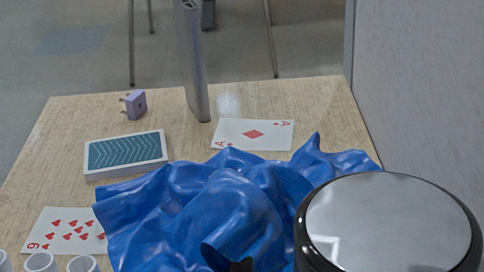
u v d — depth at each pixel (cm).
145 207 49.0
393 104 50.1
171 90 72.0
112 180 56.4
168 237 45.6
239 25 249.2
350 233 24.2
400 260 22.6
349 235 24.1
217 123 64.3
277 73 202.5
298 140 60.2
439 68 37.5
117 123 65.9
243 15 259.4
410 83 44.4
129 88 204.7
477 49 31.1
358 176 27.5
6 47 247.8
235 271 44.8
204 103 63.2
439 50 37.2
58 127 66.1
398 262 22.5
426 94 40.7
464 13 32.5
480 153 31.7
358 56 63.8
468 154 33.5
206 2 264.8
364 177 27.4
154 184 48.8
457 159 35.4
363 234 24.0
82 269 39.9
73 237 49.5
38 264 40.4
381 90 54.2
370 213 25.1
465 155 34.0
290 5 266.4
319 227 24.7
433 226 24.1
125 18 267.4
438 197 25.8
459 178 35.3
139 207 48.9
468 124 33.2
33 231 50.3
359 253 23.1
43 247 48.6
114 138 61.0
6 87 213.1
